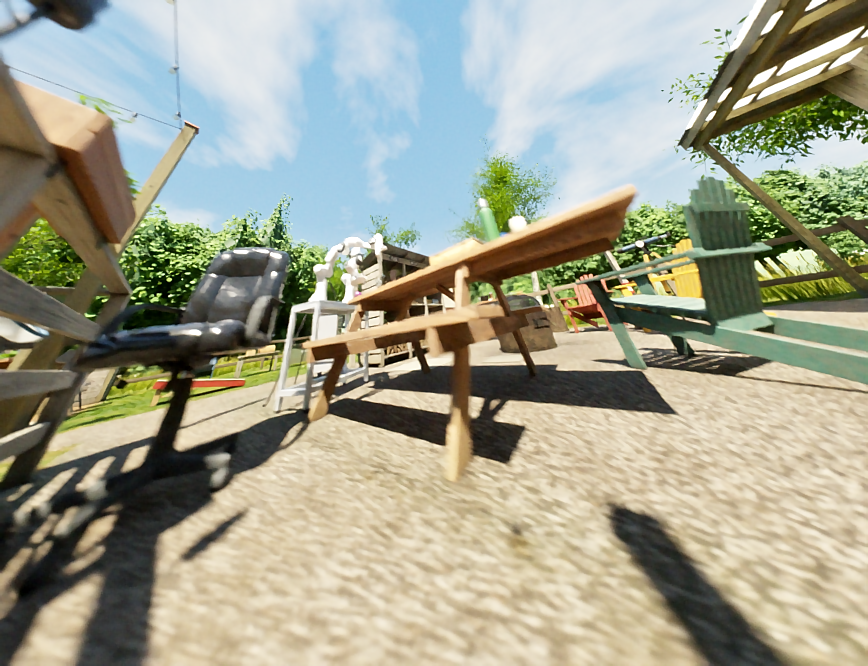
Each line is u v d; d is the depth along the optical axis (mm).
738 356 1264
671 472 524
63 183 620
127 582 462
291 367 6264
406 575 391
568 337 3268
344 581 397
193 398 3095
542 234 980
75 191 674
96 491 689
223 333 848
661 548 371
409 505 549
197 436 1361
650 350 1722
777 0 2117
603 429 747
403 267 4530
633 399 934
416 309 4828
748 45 2491
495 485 571
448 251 1369
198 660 321
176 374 840
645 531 402
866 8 2348
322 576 412
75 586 472
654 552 367
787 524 377
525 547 406
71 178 643
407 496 581
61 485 974
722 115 3235
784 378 908
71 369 683
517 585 351
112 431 1856
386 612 343
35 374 872
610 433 718
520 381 1446
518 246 1072
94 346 718
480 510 503
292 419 1401
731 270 1118
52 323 858
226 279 1327
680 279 2578
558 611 313
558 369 1593
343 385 2284
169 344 766
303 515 572
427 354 3998
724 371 1079
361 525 512
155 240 22068
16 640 385
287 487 701
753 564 331
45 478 1081
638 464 566
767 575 317
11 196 494
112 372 5014
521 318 1673
